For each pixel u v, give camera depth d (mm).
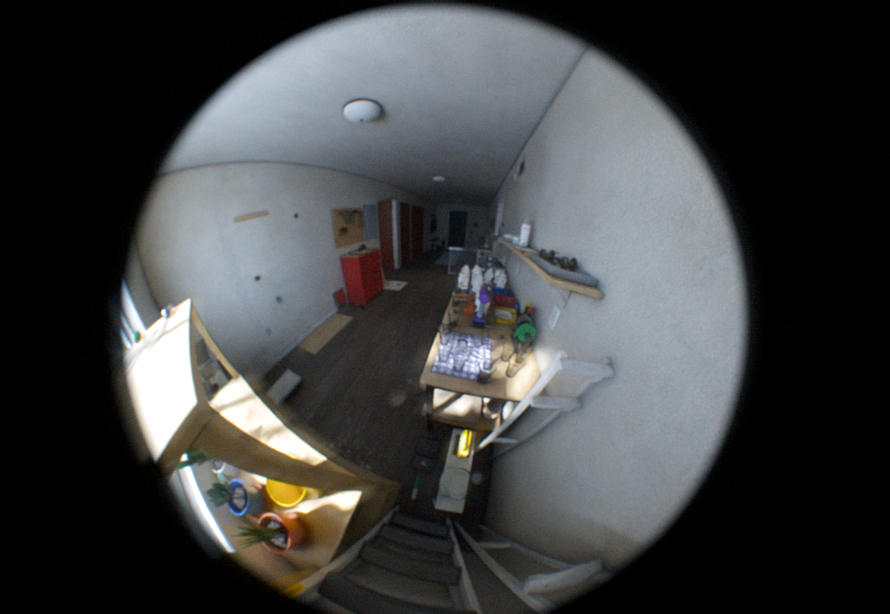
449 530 415
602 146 187
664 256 119
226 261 732
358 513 363
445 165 1974
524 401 432
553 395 535
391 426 1165
